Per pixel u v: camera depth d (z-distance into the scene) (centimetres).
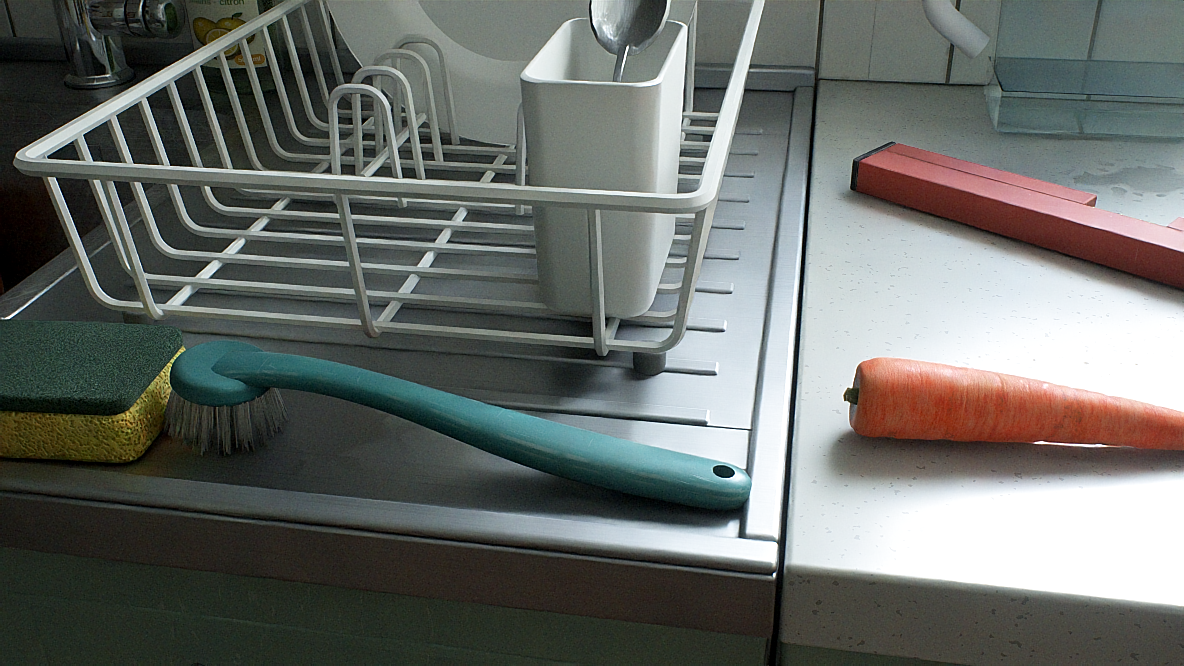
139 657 52.9
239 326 58.0
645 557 42.0
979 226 65.7
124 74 95.5
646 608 43.2
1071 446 47.2
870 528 42.8
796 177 73.5
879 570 40.8
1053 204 63.6
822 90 89.2
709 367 53.8
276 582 48.9
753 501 44.3
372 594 48.2
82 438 47.4
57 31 101.6
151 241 67.8
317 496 45.0
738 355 55.2
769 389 51.4
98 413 46.7
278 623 50.1
